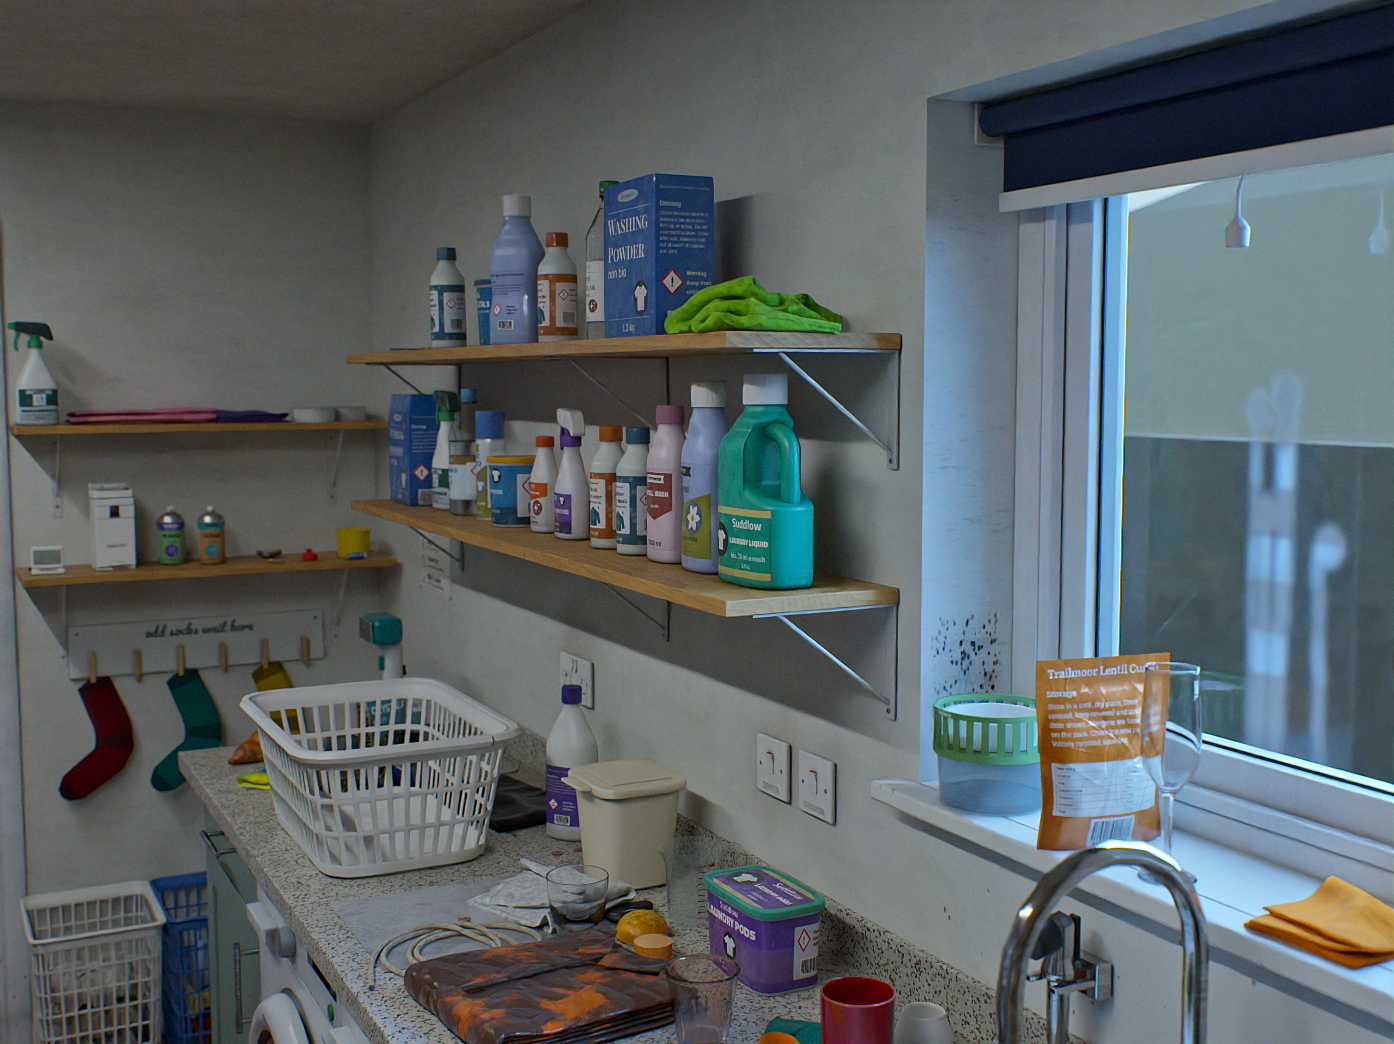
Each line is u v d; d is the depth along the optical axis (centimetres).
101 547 364.1
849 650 204.8
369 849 255.7
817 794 211.7
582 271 279.9
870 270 196.5
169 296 383.2
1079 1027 166.8
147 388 382.6
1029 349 190.7
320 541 405.2
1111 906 161.4
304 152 395.4
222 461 392.2
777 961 194.2
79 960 378.2
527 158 301.9
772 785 222.9
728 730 236.7
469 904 228.3
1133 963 158.8
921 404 187.9
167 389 384.7
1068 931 159.7
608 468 236.5
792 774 219.8
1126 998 160.0
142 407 382.4
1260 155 151.5
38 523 373.6
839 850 209.3
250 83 344.4
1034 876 172.5
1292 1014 140.4
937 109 185.0
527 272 261.9
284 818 264.3
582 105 276.6
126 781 387.7
